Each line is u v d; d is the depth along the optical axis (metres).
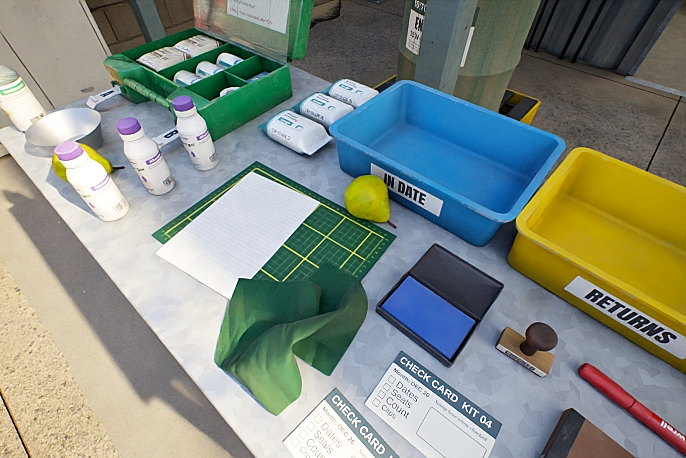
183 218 0.530
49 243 1.423
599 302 0.405
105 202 0.501
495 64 1.447
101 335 1.171
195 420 1.007
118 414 1.015
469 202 0.444
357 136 0.610
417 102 0.659
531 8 1.328
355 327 0.419
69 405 1.030
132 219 0.532
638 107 2.163
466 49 1.388
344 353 0.399
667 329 0.364
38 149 0.643
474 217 0.460
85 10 1.732
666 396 0.373
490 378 0.384
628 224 0.526
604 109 2.144
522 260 0.452
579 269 0.395
